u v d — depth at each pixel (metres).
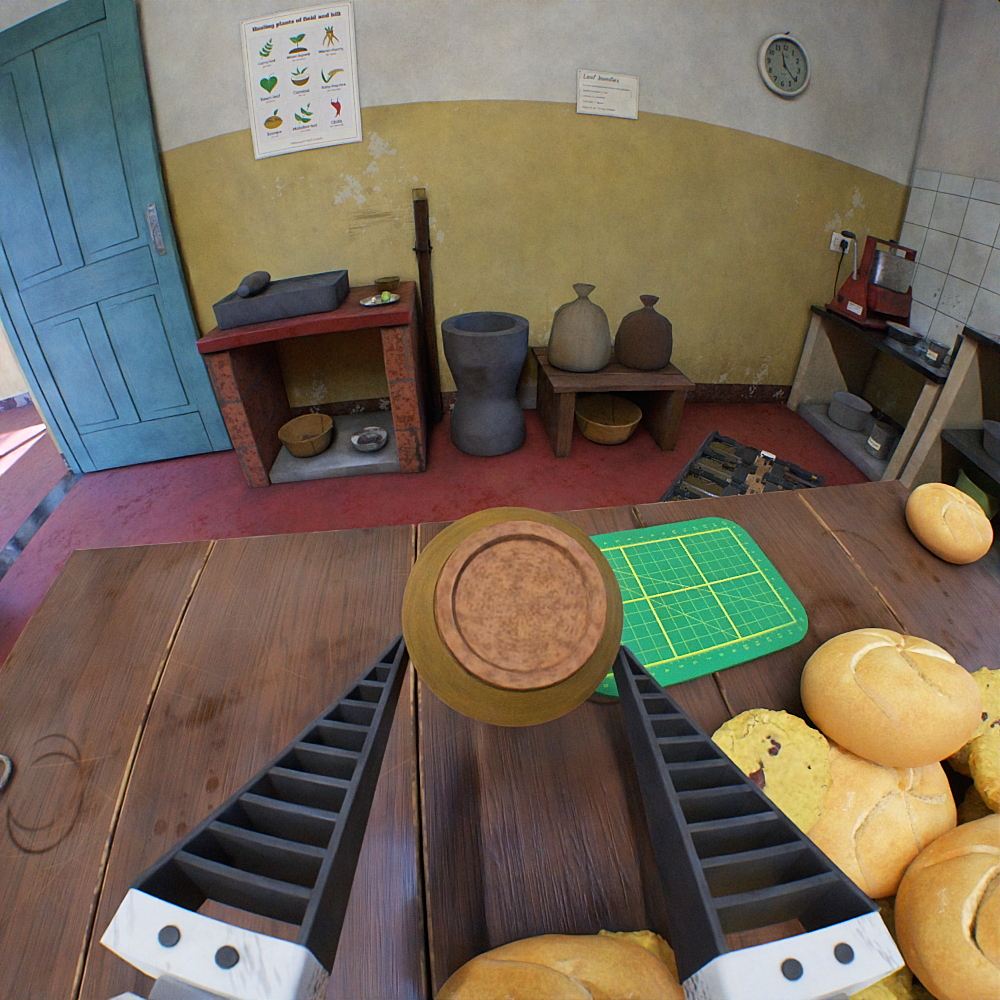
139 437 1.848
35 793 0.165
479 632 0.130
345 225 1.568
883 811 0.132
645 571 0.313
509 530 0.139
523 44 1.175
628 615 0.284
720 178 1.539
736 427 2.083
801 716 0.218
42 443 2.262
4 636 1.082
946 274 1.432
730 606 0.284
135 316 1.498
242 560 0.330
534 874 0.169
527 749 0.220
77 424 1.733
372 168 1.438
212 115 1.177
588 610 0.134
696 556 0.322
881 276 1.529
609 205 1.618
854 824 0.135
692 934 0.062
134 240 1.310
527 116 1.365
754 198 1.592
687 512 0.367
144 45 0.923
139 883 0.054
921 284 1.599
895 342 1.538
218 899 0.069
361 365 1.969
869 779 0.144
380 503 1.658
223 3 0.904
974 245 1.232
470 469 1.814
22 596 1.236
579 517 0.365
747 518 0.359
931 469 1.432
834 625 0.265
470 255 1.716
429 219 1.600
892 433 1.677
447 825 0.188
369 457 1.810
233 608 0.293
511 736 0.227
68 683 0.229
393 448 1.857
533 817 0.191
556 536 0.139
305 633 0.279
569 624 0.132
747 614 0.277
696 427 2.074
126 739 0.206
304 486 1.752
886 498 0.376
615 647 0.143
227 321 1.375
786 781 0.157
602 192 1.581
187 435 1.895
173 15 0.882
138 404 1.751
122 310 1.466
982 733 0.152
